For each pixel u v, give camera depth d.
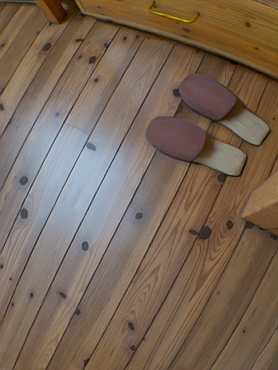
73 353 0.715
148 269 0.715
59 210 0.786
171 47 0.798
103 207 0.762
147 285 0.709
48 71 0.870
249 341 0.636
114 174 0.770
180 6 0.593
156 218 0.731
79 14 0.888
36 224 0.794
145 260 0.720
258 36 0.560
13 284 0.781
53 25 0.902
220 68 0.759
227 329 0.652
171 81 0.781
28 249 0.787
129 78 0.807
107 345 0.702
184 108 0.761
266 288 0.650
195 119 0.751
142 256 0.722
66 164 0.803
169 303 0.691
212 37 0.651
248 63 0.680
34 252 0.782
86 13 0.804
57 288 0.753
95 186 0.776
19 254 0.791
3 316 0.772
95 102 0.816
